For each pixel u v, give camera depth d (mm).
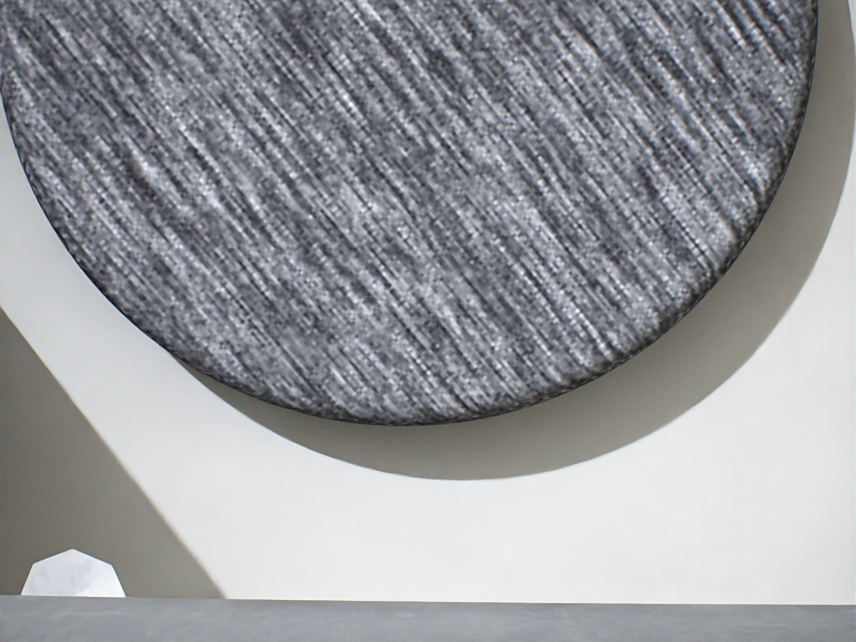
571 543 261
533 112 238
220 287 241
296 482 258
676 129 239
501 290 242
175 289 240
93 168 237
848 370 257
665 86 238
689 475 260
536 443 258
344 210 239
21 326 252
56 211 238
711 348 256
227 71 235
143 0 233
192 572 260
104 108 236
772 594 263
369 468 258
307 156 238
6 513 257
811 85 241
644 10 236
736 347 256
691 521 261
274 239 240
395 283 241
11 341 253
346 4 234
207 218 239
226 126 237
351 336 243
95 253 239
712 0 236
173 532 259
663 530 261
